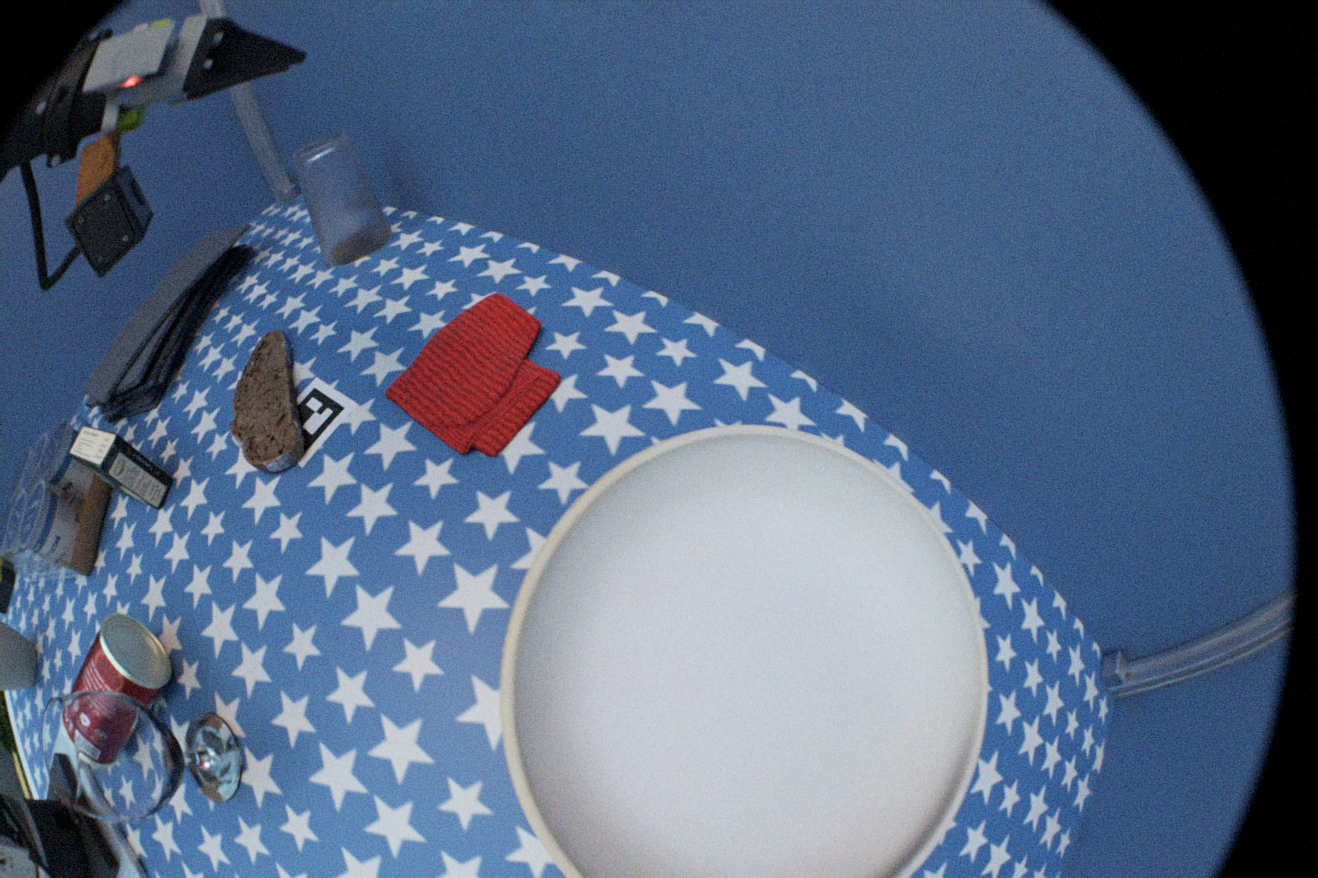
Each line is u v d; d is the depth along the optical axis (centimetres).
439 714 24.2
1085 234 7.7
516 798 22.6
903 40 6.8
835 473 24.3
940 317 20.2
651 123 21.1
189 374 34.9
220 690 24.1
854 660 23.5
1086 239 7.9
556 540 21.4
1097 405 13.9
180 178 30.5
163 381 32.4
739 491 25.8
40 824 10.6
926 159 12.6
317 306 36.7
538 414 31.0
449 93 24.5
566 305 35.0
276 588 26.7
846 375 29.8
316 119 31.9
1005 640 24.8
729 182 22.4
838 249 21.8
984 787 21.0
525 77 21.0
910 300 21.0
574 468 29.5
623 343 33.3
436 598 26.6
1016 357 17.5
